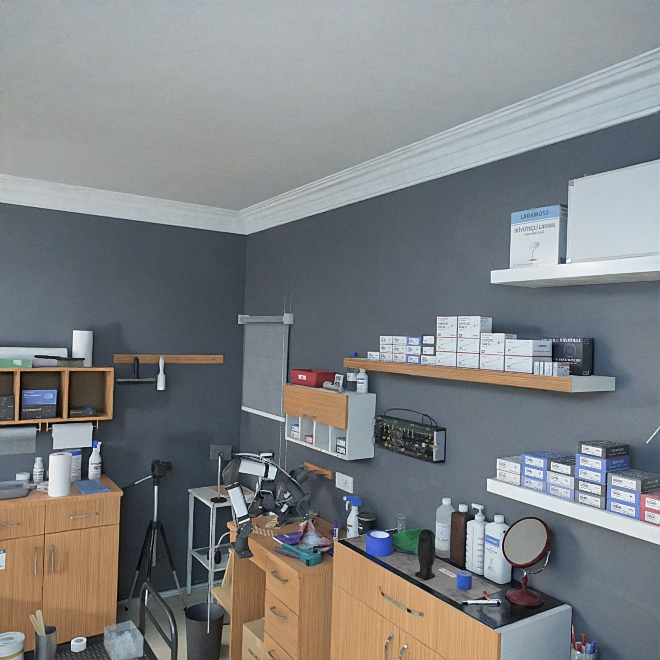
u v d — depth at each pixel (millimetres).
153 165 3102
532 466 1929
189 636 3234
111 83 2080
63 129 2582
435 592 2065
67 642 3346
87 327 3768
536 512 2161
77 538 3302
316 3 1536
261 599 3331
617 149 1938
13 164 3171
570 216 1862
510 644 1832
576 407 2036
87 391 3767
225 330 4284
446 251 2595
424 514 2663
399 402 2834
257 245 4207
